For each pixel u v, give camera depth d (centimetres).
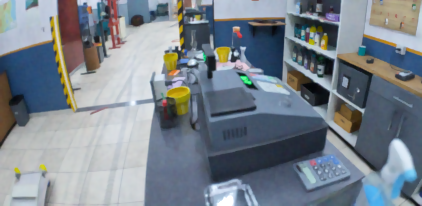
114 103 249.9
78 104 231.9
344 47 203.3
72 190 108.2
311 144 64.0
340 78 203.1
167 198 45.5
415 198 126.0
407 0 153.2
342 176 55.4
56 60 179.7
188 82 114.0
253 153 55.1
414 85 135.1
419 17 147.1
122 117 222.2
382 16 181.1
